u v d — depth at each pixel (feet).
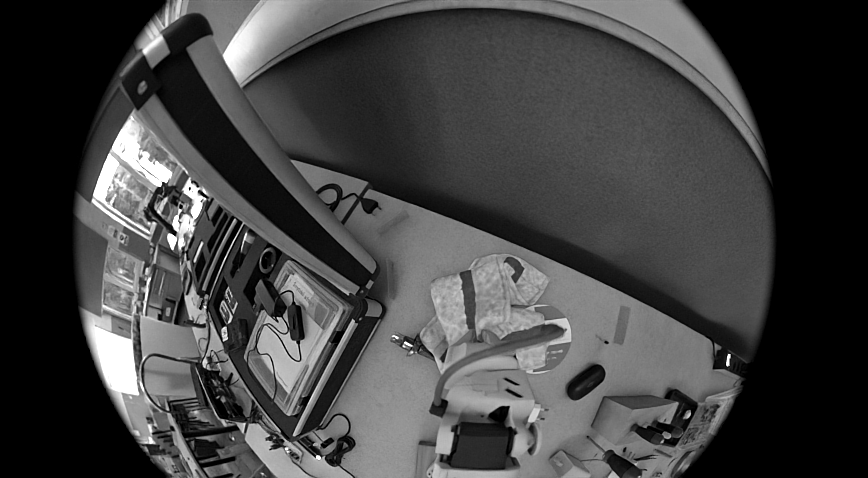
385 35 0.516
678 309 0.770
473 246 1.208
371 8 0.303
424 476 0.652
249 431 0.891
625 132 0.402
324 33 0.415
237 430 2.555
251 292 1.174
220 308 1.159
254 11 0.273
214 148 0.207
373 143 1.296
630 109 0.329
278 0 0.246
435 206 1.749
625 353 0.718
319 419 0.842
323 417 0.880
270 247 1.159
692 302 0.593
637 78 0.234
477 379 0.427
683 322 0.797
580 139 0.552
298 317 0.832
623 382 0.645
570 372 0.794
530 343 0.249
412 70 0.646
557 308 0.957
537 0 0.169
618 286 1.172
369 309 0.944
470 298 0.941
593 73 0.325
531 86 0.493
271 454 0.785
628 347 0.725
